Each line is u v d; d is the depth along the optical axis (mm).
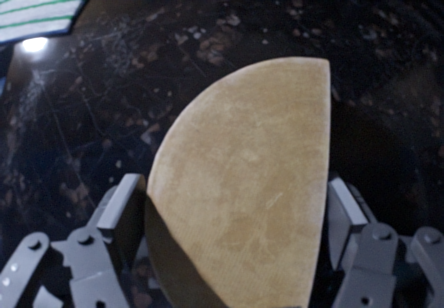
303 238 96
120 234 84
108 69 153
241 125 111
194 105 116
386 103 144
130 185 102
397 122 140
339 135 138
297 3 165
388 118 141
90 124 143
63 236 126
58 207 130
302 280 92
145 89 148
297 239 96
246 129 110
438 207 125
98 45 159
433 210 125
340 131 139
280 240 96
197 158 108
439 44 159
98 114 145
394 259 68
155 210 102
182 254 97
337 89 146
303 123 110
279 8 163
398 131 139
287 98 114
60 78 153
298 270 93
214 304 91
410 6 169
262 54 153
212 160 107
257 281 93
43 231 126
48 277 66
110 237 80
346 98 144
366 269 56
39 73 156
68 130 142
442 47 158
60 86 151
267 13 162
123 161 137
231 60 152
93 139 140
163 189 105
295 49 154
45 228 127
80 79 152
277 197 101
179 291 93
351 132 139
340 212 88
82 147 139
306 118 110
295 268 93
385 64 151
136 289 119
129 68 152
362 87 146
